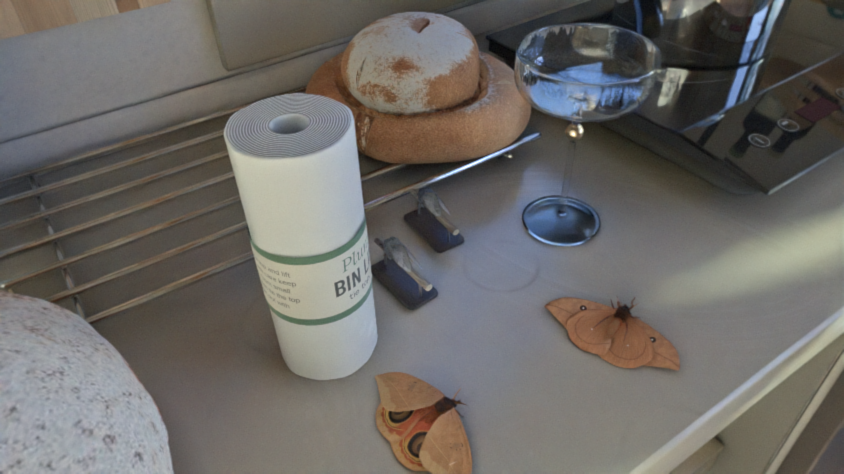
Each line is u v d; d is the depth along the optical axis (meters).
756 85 0.621
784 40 0.695
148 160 0.643
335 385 0.445
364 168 0.649
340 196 0.355
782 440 1.078
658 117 0.583
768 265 0.524
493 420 0.420
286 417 0.426
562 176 0.628
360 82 0.587
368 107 0.606
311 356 0.431
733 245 0.544
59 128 0.649
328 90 0.621
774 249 0.538
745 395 0.443
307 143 0.336
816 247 0.539
